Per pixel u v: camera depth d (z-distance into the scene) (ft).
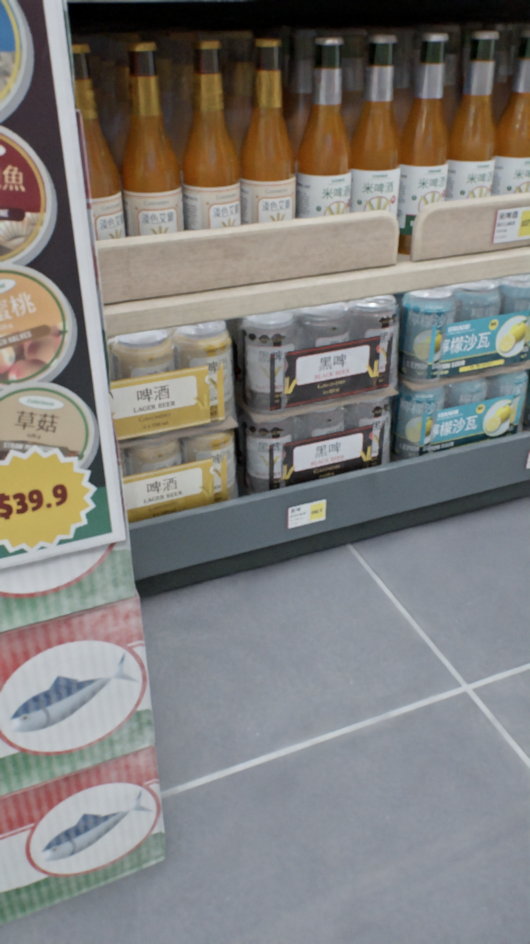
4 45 1.136
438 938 2.119
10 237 1.265
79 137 1.266
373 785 2.512
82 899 2.206
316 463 3.244
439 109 2.858
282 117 2.669
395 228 2.893
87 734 1.925
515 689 2.849
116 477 1.562
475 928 2.141
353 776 2.540
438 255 3.022
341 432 3.215
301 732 2.686
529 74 2.930
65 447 1.485
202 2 3.704
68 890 2.194
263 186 2.710
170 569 3.138
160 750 2.624
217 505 3.091
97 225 2.537
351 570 3.413
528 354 3.409
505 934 2.128
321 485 3.230
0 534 1.523
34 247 1.287
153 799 2.149
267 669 2.928
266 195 2.725
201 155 2.589
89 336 1.397
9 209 1.244
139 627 1.823
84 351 1.407
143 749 2.029
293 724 2.714
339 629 3.106
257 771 2.555
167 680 2.882
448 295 3.124
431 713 2.756
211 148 2.582
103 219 2.536
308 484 3.218
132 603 1.782
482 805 2.454
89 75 2.381
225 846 2.337
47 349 1.379
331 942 2.109
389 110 2.793
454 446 3.505
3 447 1.437
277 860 2.301
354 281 2.881
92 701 1.877
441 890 2.228
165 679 2.886
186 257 2.635
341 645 3.032
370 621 3.145
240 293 2.734
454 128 2.977
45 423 1.446
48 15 1.139
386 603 3.235
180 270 2.649
